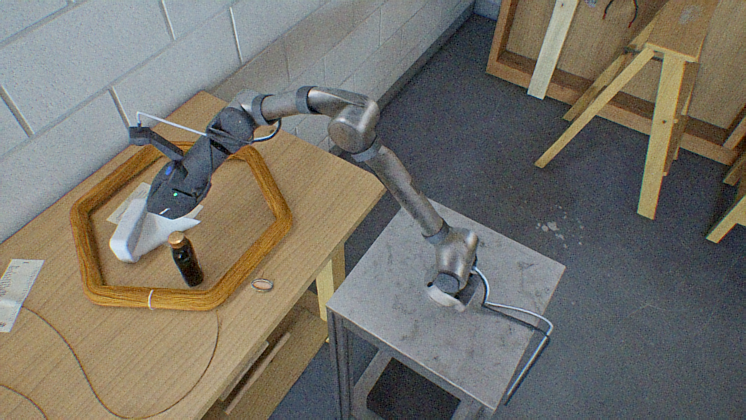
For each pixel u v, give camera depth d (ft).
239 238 3.857
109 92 4.038
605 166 8.081
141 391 3.161
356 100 2.743
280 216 3.832
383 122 8.640
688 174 7.996
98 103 3.997
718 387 5.981
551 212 7.517
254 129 3.085
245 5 4.895
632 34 8.032
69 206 4.025
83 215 3.837
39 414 3.073
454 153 8.220
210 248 3.801
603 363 6.142
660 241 7.224
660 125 6.438
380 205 7.564
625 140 8.437
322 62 6.514
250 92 3.083
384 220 7.398
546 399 5.878
